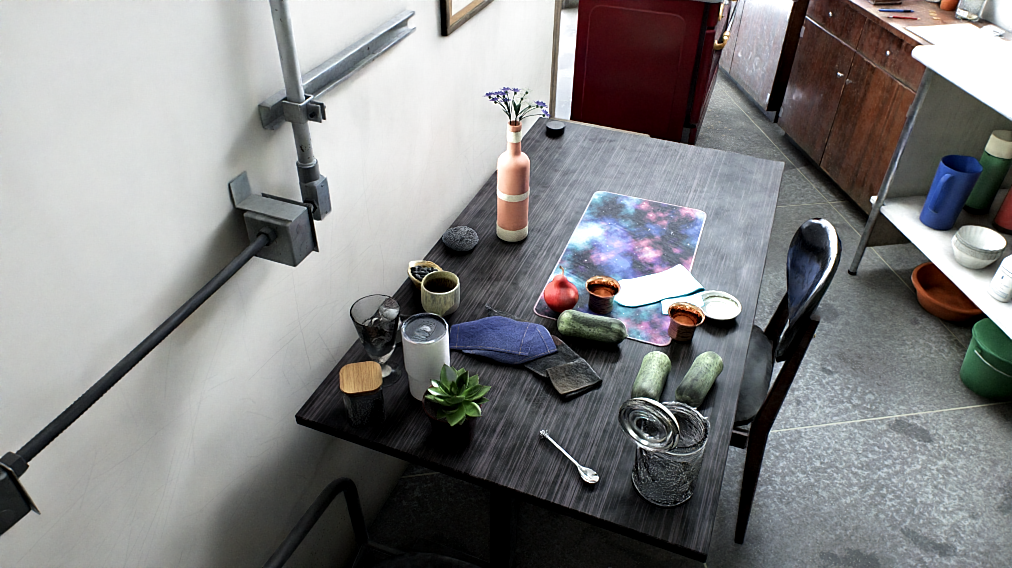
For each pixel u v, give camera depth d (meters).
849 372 2.483
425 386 1.359
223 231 1.130
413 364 1.324
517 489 1.237
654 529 1.181
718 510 2.049
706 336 1.544
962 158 2.528
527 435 1.328
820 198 3.359
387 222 1.644
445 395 1.268
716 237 1.832
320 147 1.323
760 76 3.932
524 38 2.201
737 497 2.084
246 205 1.141
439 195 1.883
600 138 2.238
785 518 2.032
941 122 2.574
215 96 1.044
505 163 1.675
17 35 0.755
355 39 1.345
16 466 0.728
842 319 2.697
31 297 0.844
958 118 2.575
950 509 2.064
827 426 2.295
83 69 0.836
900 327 2.667
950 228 2.584
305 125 1.184
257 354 1.294
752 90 4.032
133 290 0.987
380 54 1.400
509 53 2.112
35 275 0.842
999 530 2.013
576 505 1.214
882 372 2.485
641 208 1.927
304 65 1.221
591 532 1.988
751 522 2.020
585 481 1.251
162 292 1.039
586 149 2.181
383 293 1.713
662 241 1.811
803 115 3.542
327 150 1.347
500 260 1.742
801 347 1.563
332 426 1.337
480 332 1.496
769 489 2.107
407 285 1.662
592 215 1.897
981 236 2.436
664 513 1.204
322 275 1.436
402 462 2.096
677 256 1.762
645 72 3.262
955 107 2.544
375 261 1.635
